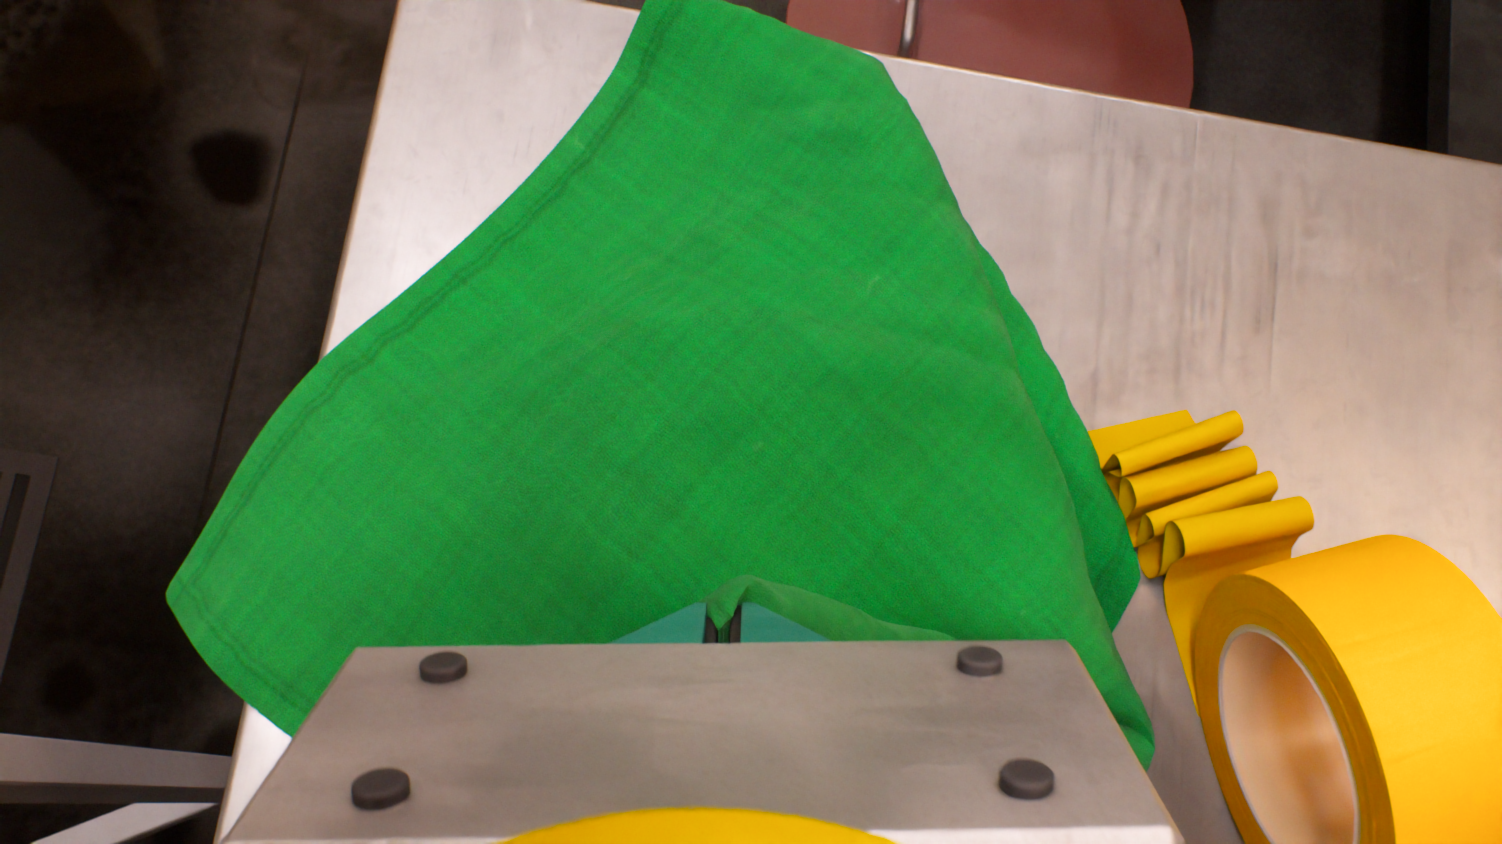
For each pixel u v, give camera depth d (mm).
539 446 306
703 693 159
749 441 300
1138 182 369
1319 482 355
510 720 152
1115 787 138
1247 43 1395
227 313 1235
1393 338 366
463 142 353
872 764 143
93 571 1175
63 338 1216
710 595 239
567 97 359
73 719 1147
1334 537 352
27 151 1250
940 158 365
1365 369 363
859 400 305
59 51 1274
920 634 295
